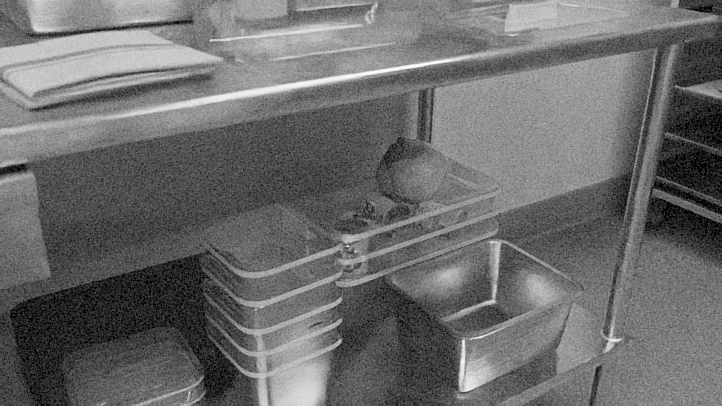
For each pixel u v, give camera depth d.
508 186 2.283
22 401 1.300
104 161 1.519
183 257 1.713
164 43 0.872
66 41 0.860
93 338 1.354
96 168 1.515
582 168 2.467
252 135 1.696
